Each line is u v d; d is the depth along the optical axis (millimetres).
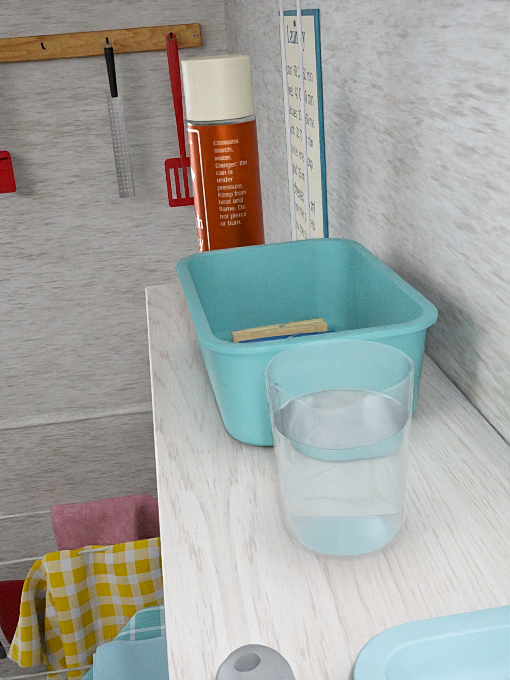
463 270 523
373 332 465
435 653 310
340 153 814
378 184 693
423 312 489
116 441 1948
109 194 1748
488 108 456
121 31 1627
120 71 1667
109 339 1859
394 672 303
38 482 1958
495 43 438
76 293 1812
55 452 1937
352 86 739
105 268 1802
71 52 1627
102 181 1737
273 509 435
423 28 543
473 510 421
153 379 602
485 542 396
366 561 389
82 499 1989
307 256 655
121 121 1658
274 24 1099
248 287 654
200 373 606
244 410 483
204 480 467
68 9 1615
